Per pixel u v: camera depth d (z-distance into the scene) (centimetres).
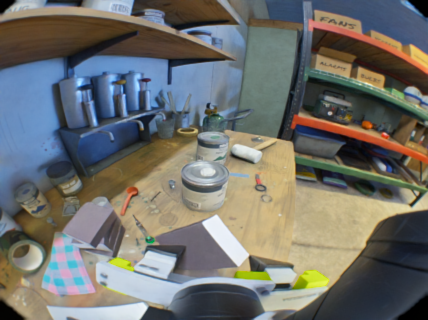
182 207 40.8
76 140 35.8
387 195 151.4
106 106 44.4
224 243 13.9
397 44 46.1
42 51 15.5
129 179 49.7
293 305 5.6
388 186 171.3
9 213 22.4
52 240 22.9
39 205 27.5
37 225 24.9
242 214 39.5
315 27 75.3
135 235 30.9
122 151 65.9
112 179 48.8
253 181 53.0
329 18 66.0
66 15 6.3
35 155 32.7
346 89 165.9
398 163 169.2
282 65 191.3
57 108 35.5
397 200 137.8
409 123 90.8
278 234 33.2
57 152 40.4
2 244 8.6
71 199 37.4
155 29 21.4
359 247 88.2
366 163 149.9
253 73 214.7
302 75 110.5
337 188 173.1
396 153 180.9
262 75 212.0
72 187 37.7
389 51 54.2
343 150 176.2
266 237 32.6
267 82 216.2
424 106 69.1
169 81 81.4
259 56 194.1
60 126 39.0
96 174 50.2
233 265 12.6
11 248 9.4
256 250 29.2
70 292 11.7
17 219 23.2
